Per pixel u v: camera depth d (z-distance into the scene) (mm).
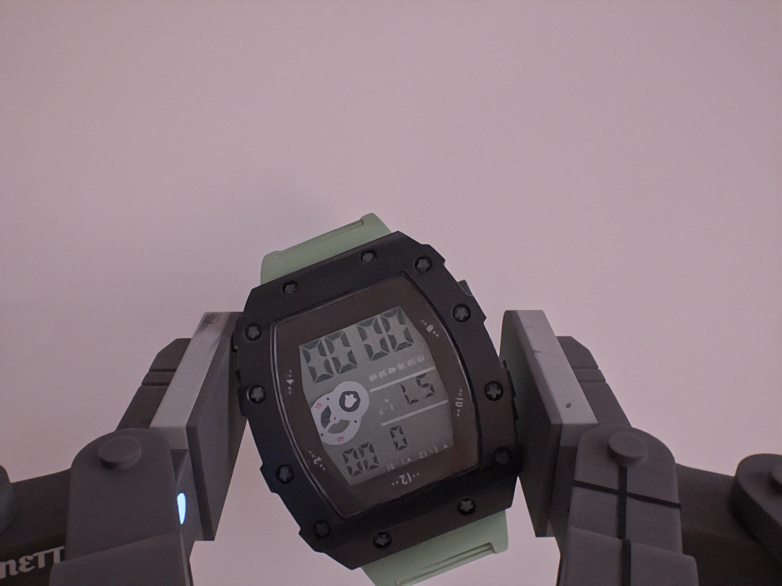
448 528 108
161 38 193
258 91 188
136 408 103
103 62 193
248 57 190
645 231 172
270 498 167
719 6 182
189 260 180
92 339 178
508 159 179
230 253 180
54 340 179
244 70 189
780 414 162
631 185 175
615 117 179
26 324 181
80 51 195
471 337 110
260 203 182
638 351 167
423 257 114
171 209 183
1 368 179
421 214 178
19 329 181
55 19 197
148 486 80
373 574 112
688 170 174
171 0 195
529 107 181
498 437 107
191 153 186
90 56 194
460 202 178
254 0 193
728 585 83
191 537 95
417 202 178
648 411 164
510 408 108
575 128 179
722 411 163
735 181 173
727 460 161
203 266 180
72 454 173
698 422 163
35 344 179
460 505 108
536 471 102
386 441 110
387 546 108
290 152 184
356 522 106
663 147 176
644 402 165
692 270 170
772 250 169
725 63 179
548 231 174
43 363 178
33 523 82
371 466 110
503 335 127
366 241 122
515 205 176
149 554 65
